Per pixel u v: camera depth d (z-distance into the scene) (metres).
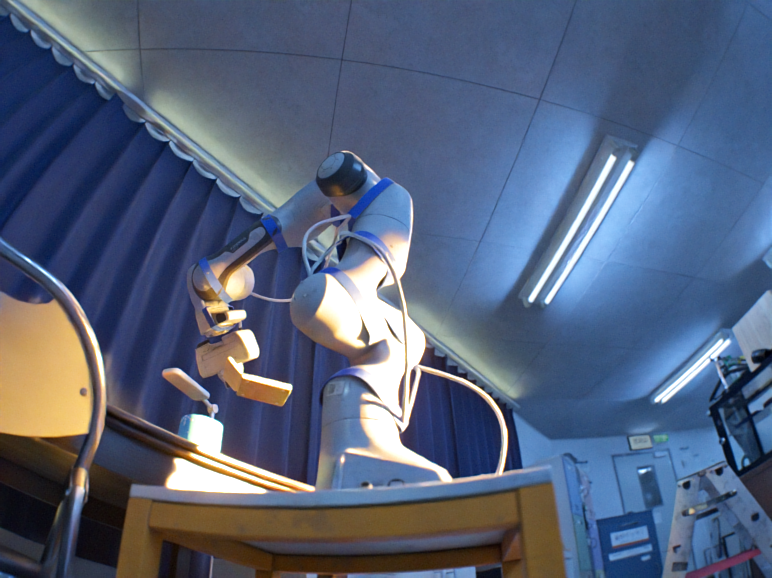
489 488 0.364
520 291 2.979
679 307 3.143
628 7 1.530
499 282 2.911
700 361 3.652
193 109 1.980
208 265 0.983
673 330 3.389
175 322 1.704
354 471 0.529
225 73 1.851
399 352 0.707
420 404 2.881
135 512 0.412
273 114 2.026
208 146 2.143
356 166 0.871
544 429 4.801
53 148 1.496
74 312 0.511
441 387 3.257
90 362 0.527
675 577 1.070
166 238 1.842
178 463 0.674
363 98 1.973
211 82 1.880
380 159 2.227
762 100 1.737
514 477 0.365
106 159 1.708
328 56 1.813
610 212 2.443
